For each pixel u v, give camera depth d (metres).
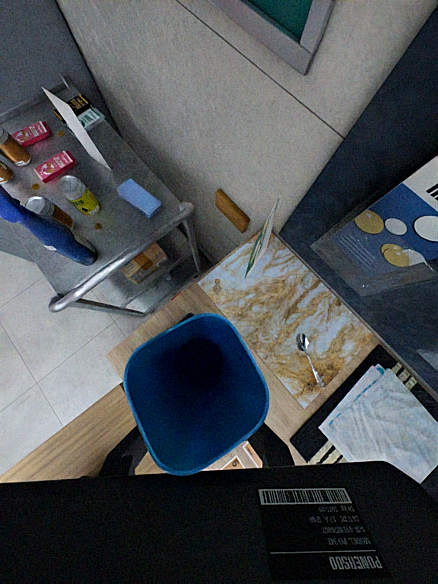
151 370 0.130
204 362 0.193
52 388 1.290
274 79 0.300
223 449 0.094
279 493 0.084
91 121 0.727
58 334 1.366
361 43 0.209
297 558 0.068
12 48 0.714
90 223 0.649
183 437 0.114
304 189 0.389
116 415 0.558
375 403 0.467
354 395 0.472
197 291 0.531
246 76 0.331
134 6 0.427
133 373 0.106
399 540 0.072
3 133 0.602
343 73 0.235
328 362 0.492
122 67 0.640
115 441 0.544
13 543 0.069
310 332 0.508
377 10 0.187
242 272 0.542
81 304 0.646
